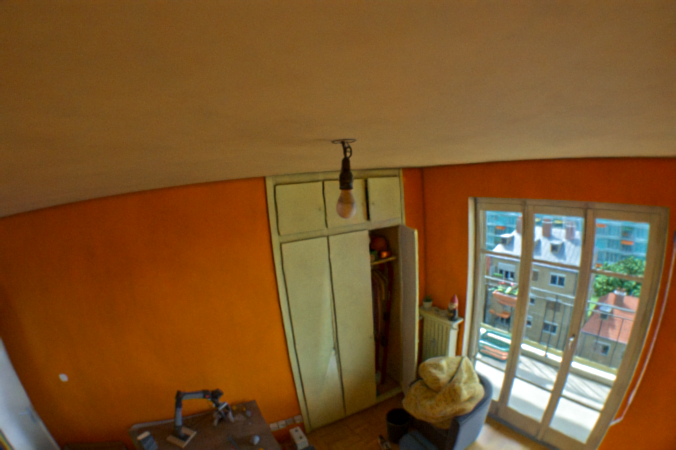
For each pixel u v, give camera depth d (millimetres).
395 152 1196
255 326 2297
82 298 1589
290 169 1759
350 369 2776
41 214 1378
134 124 323
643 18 92
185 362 2024
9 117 147
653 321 1091
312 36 192
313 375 2579
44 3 63
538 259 2050
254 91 304
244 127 480
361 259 2692
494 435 2207
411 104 421
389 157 1443
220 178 1813
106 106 231
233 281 2182
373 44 213
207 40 170
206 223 2044
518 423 2191
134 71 182
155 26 132
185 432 1752
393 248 3089
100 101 213
